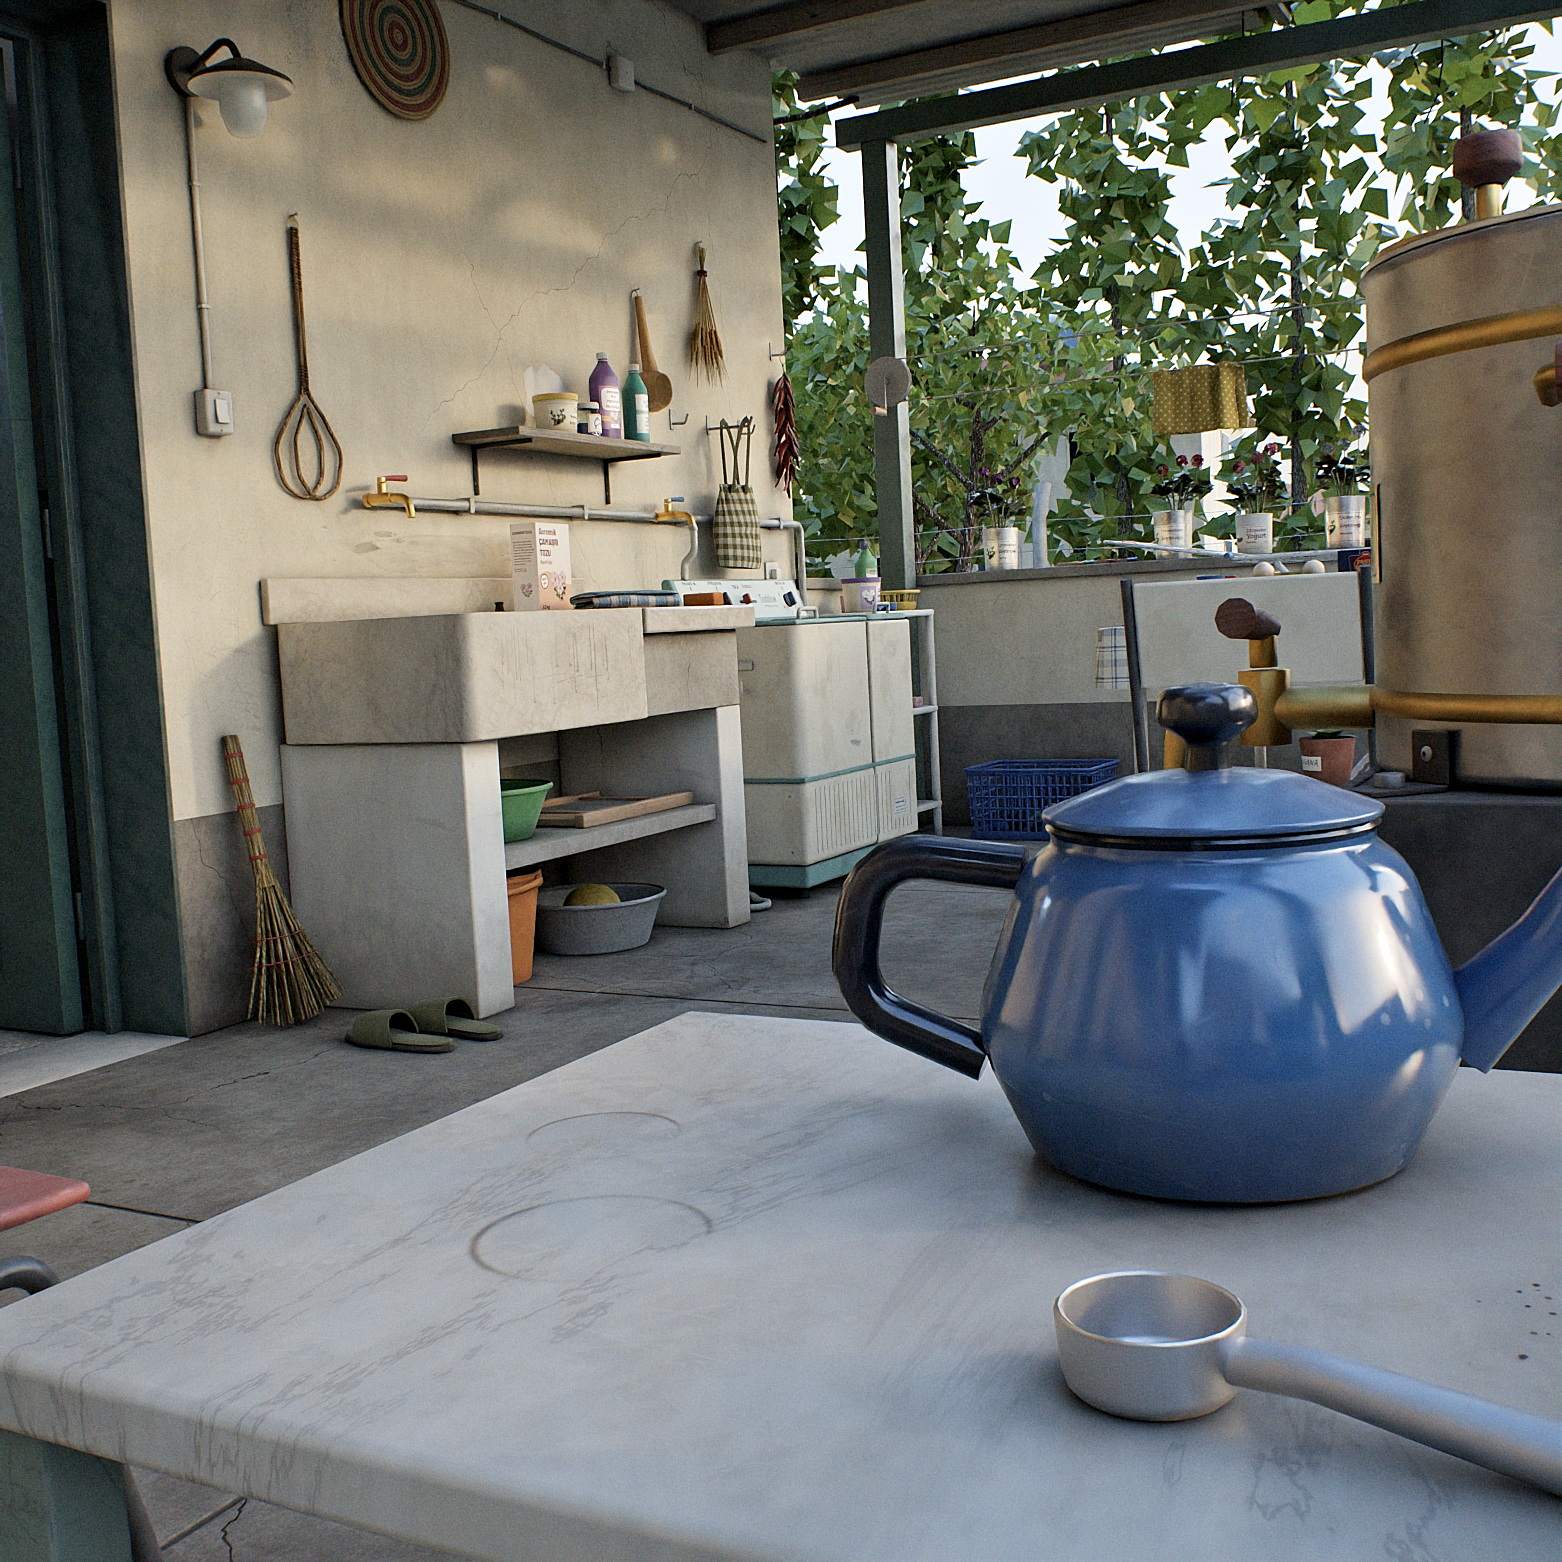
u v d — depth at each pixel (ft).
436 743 11.485
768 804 15.837
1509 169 2.268
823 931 14.206
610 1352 1.281
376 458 13.103
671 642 13.722
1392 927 1.505
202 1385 1.257
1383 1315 1.274
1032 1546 0.983
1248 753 19.083
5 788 11.665
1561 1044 2.236
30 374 12.124
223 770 11.718
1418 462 2.406
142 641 11.232
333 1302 1.406
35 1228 7.737
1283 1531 0.984
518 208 14.708
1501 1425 1.012
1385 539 2.521
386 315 13.208
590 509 15.436
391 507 13.253
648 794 14.777
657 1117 1.897
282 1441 1.183
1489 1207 1.485
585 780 15.078
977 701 20.565
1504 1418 1.015
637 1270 1.444
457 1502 1.109
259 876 11.609
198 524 11.528
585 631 12.367
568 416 14.442
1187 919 1.483
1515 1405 1.121
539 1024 11.334
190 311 11.469
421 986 11.757
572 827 13.222
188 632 11.448
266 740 12.075
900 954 13.068
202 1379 1.268
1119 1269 1.391
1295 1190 1.495
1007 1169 1.658
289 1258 1.513
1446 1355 1.201
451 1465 1.120
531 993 12.332
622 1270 1.446
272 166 12.139
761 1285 1.397
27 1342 1.351
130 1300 1.431
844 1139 1.781
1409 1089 1.481
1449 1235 1.425
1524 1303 1.281
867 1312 1.332
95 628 11.434
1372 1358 1.203
